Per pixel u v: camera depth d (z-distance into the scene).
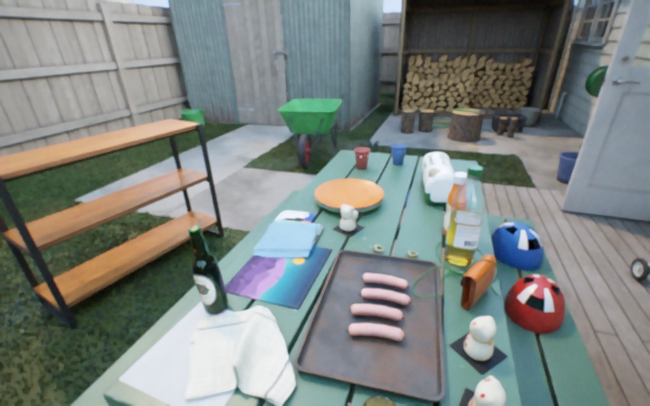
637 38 2.050
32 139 3.815
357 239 1.030
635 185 2.403
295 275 0.874
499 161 3.701
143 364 0.643
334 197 1.245
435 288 0.815
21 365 1.464
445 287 0.827
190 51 5.342
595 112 2.287
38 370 1.440
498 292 0.807
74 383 1.381
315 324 0.722
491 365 0.628
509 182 3.173
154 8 5.127
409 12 5.941
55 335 1.597
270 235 1.024
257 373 0.616
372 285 0.836
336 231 1.075
